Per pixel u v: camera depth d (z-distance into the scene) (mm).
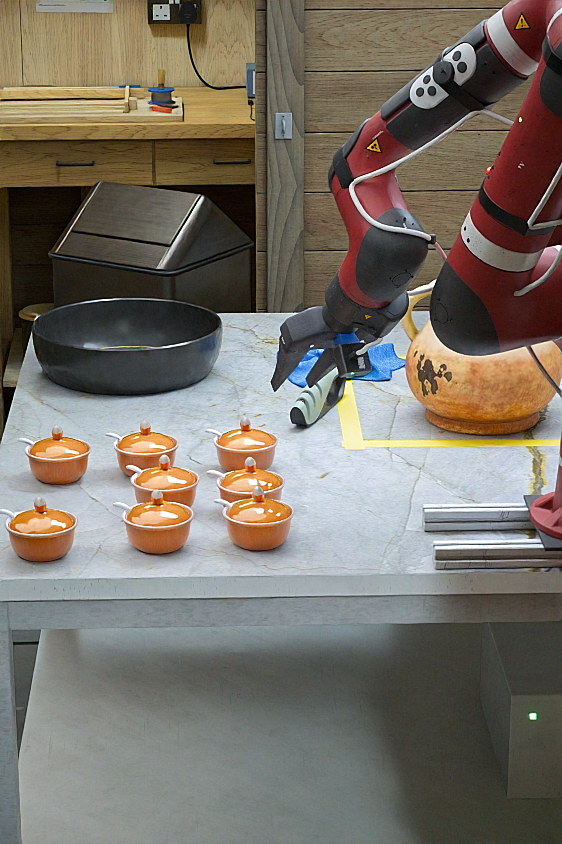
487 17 4020
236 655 3801
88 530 2947
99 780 3354
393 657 3793
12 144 5281
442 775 3369
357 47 4025
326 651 3817
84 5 5704
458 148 4096
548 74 2472
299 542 2904
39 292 5984
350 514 3006
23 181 5312
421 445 3290
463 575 2801
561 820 3231
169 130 5263
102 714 3577
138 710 3591
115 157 5305
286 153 4060
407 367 3370
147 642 3855
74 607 2807
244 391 3555
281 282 4142
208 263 4990
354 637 3875
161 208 5006
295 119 4040
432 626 3922
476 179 4118
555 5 2513
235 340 3846
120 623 2816
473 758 3424
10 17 5705
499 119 2671
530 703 3242
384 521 2979
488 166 4111
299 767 3395
